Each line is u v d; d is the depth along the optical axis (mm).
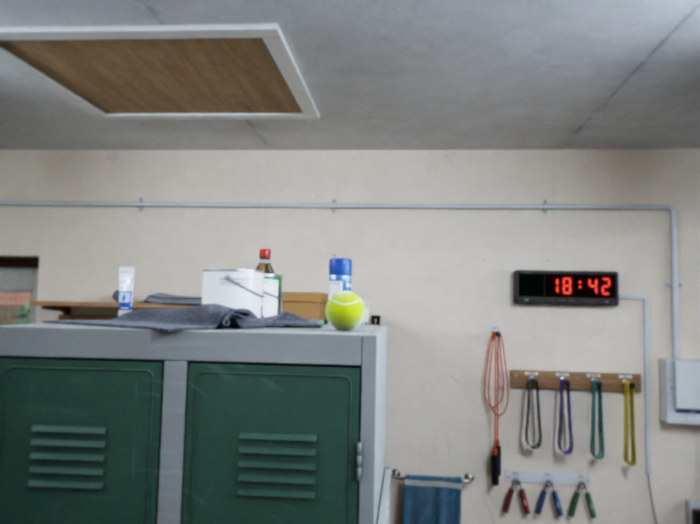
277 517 917
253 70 1778
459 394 2586
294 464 919
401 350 2619
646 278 2549
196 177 2749
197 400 939
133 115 2215
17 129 2493
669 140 2452
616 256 2565
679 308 2530
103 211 2778
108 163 2790
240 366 937
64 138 2613
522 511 2533
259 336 937
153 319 1153
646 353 2518
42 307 2575
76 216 2788
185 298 2522
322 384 924
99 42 1614
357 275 2656
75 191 2796
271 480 918
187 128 2414
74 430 950
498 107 2082
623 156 2588
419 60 1698
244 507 922
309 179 2703
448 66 1737
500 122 2250
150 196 2763
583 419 2535
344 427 917
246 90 1946
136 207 2765
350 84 1893
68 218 2791
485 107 2085
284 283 2683
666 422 2441
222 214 2728
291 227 2696
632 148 2580
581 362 2550
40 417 959
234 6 1414
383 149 2670
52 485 948
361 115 2198
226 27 1499
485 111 2127
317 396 923
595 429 2528
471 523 2548
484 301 2601
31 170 2821
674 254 2523
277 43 1571
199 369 942
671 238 2536
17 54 1710
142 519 935
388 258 2649
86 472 944
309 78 1850
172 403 942
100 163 2794
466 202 2635
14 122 2395
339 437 916
